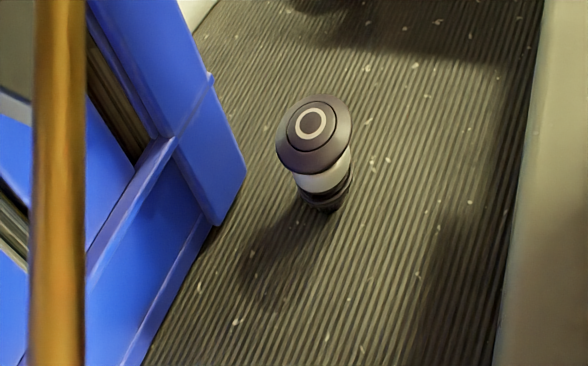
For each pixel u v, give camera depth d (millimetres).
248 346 225
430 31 288
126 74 197
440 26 288
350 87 285
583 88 179
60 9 58
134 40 186
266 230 253
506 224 217
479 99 254
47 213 56
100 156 193
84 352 58
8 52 86
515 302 150
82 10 60
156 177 209
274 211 258
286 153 219
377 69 286
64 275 56
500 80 256
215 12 362
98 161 193
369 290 221
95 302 205
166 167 226
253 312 232
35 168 56
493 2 285
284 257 242
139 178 207
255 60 322
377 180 248
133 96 202
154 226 226
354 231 238
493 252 213
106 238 196
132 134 226
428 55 279
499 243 214
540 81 187
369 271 225
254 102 303
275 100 298
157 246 230
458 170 237
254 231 255
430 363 198
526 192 166
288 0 343
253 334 227
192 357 230
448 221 226
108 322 213
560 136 172
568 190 162
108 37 182
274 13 341
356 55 297
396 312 212
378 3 314
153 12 191
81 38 60
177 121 214
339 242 237
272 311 230
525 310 147
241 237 256
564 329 142
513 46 265
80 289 58
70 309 56
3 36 86
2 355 173
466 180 233
